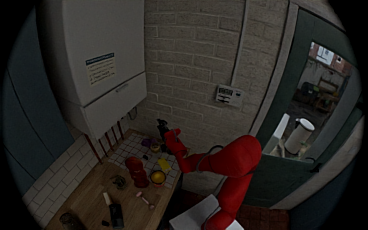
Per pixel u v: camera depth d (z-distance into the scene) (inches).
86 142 29.31
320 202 29.34
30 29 5.66
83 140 28.17
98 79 17.41
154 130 44.59
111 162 35.20
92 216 21.31
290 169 34.15
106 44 16.71
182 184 60.44
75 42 11.79
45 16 9.46
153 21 25.57
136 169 25.61
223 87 27.76
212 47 25.11
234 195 13.87
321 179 31.17
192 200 58.60
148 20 25.71
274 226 42.69
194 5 21.36
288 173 35.31
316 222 25.40
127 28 19.57
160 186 31.00
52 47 11.97
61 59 12.44
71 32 10.72
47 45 12.19
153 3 23.18
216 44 24.56
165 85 33.84
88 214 21.40
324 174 29.55
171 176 33.92
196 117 35.86
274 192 43.34
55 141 11.47
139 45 24.47
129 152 39.25
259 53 22.40
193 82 30.77
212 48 25.22
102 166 33.55
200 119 35.77
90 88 16.40
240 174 10.72
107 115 21.25
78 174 27.04
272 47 20.65
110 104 21.41
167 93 34.88
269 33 19.51
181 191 62.60
